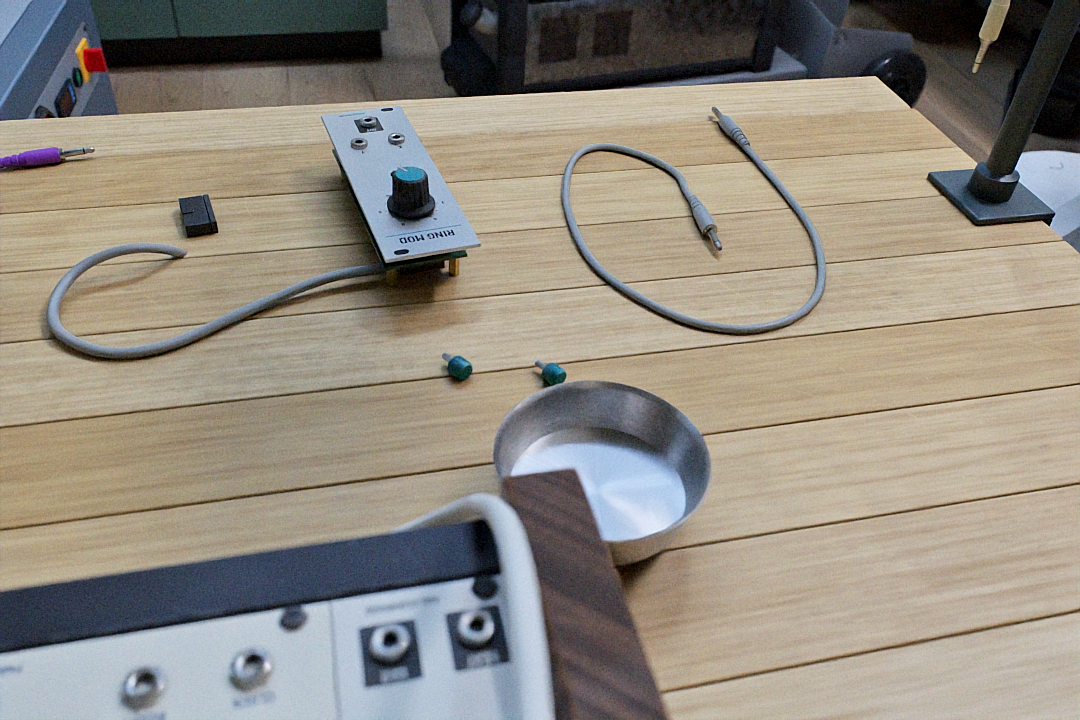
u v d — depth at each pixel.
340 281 0.405
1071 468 0.345
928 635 0.287
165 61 2.211
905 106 0.570
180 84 2.147
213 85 2.153
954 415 0.363
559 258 0.427
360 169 0.424
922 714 0.267
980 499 0.332
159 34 2.101
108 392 0.346
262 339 0.373
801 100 0.567
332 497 0.315
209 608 0.195
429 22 2.504
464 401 0.353
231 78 2.185
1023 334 0.405
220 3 2.088
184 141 0.487
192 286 0.396
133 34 2.088
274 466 0.323
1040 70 0.439
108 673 0.183
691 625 0.285
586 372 0.369
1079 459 0.349
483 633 0.192
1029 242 0.462
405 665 0.188
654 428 0.323
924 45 2.584
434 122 0.519
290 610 0.195
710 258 0.434
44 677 0.182
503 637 0.195
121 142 0.483
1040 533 0.321
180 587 0.198
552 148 0.504
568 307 0.400
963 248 0.454
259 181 0.462
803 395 0.367
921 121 0.555
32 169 0.458
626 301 0.406
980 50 0.410
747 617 0.288
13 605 0.193
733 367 0.377
